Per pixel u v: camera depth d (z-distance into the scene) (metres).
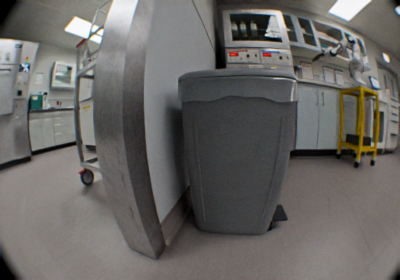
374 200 0.296
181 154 0.555
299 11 1.345
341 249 0.194
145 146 0.307
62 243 0.205
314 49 1.242
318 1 0.886
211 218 0.432
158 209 0.369
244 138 0.350
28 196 0.296
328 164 0.994
